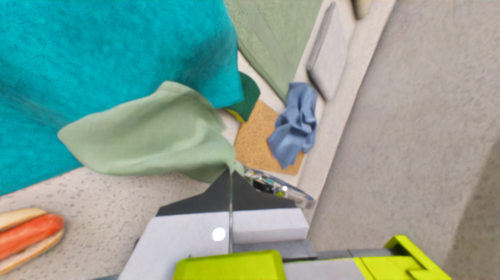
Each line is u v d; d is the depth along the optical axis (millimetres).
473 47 411
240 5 240
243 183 111
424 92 437
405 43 488
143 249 63
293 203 90
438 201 384
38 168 150
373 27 523
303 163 562
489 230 346
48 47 113
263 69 303
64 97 125
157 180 222
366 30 534
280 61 333
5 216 132
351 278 60
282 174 473
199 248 64
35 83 117
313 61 397
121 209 202
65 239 177
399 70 481
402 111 455
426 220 389
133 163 144
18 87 118
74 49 117
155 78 130
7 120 135
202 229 71
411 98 450
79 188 172
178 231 70
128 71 123
